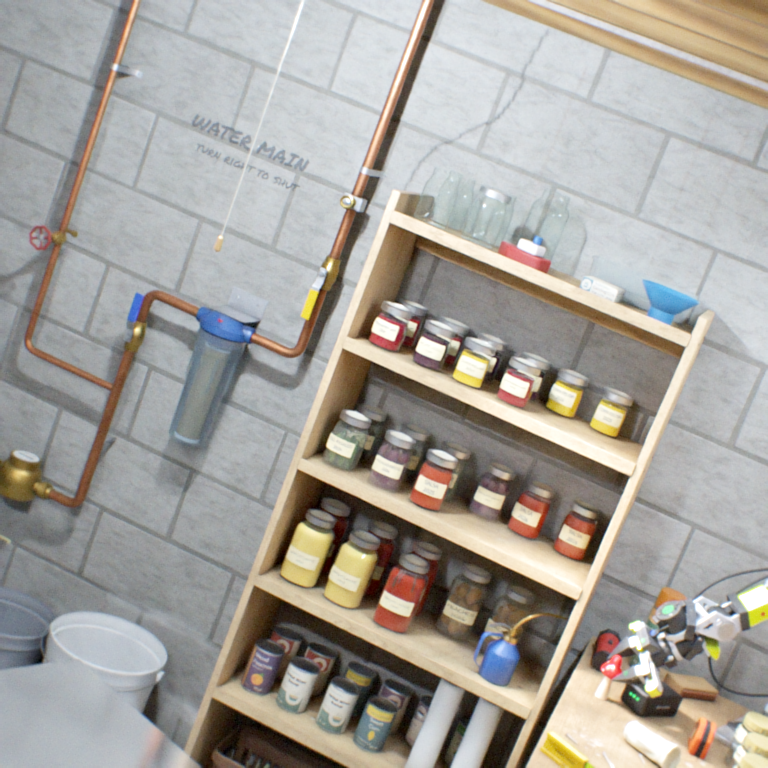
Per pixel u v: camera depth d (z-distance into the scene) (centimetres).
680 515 315.7
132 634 354.5
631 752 265.5
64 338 353.0
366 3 322.5
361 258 329.5
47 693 209.5
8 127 350.8
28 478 346.7
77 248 349.5
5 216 354.0
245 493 344.4
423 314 318.5
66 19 343.3
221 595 349.0
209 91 335.3
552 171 315.1
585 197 313.9
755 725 274.3
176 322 344.3
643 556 319.0
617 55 308.5
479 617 331.3
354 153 327.1
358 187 317.4
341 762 312.1
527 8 312.5
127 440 351.6
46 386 355.9
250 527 344.8
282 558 328.1
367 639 307.2
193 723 355.1
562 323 318.3
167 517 350.8
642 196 310.5
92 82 343.5
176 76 337.2
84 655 353.7
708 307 309.0
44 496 348.0
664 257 310.4
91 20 341.6
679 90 305.7
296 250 333.7
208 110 335.9
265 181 334.0
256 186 334.8
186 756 207.3
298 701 322.0
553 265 317.3
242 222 336.7
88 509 356.5
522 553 303.9
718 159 305.0
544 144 314.9
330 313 333.3
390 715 316.8
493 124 317.5
